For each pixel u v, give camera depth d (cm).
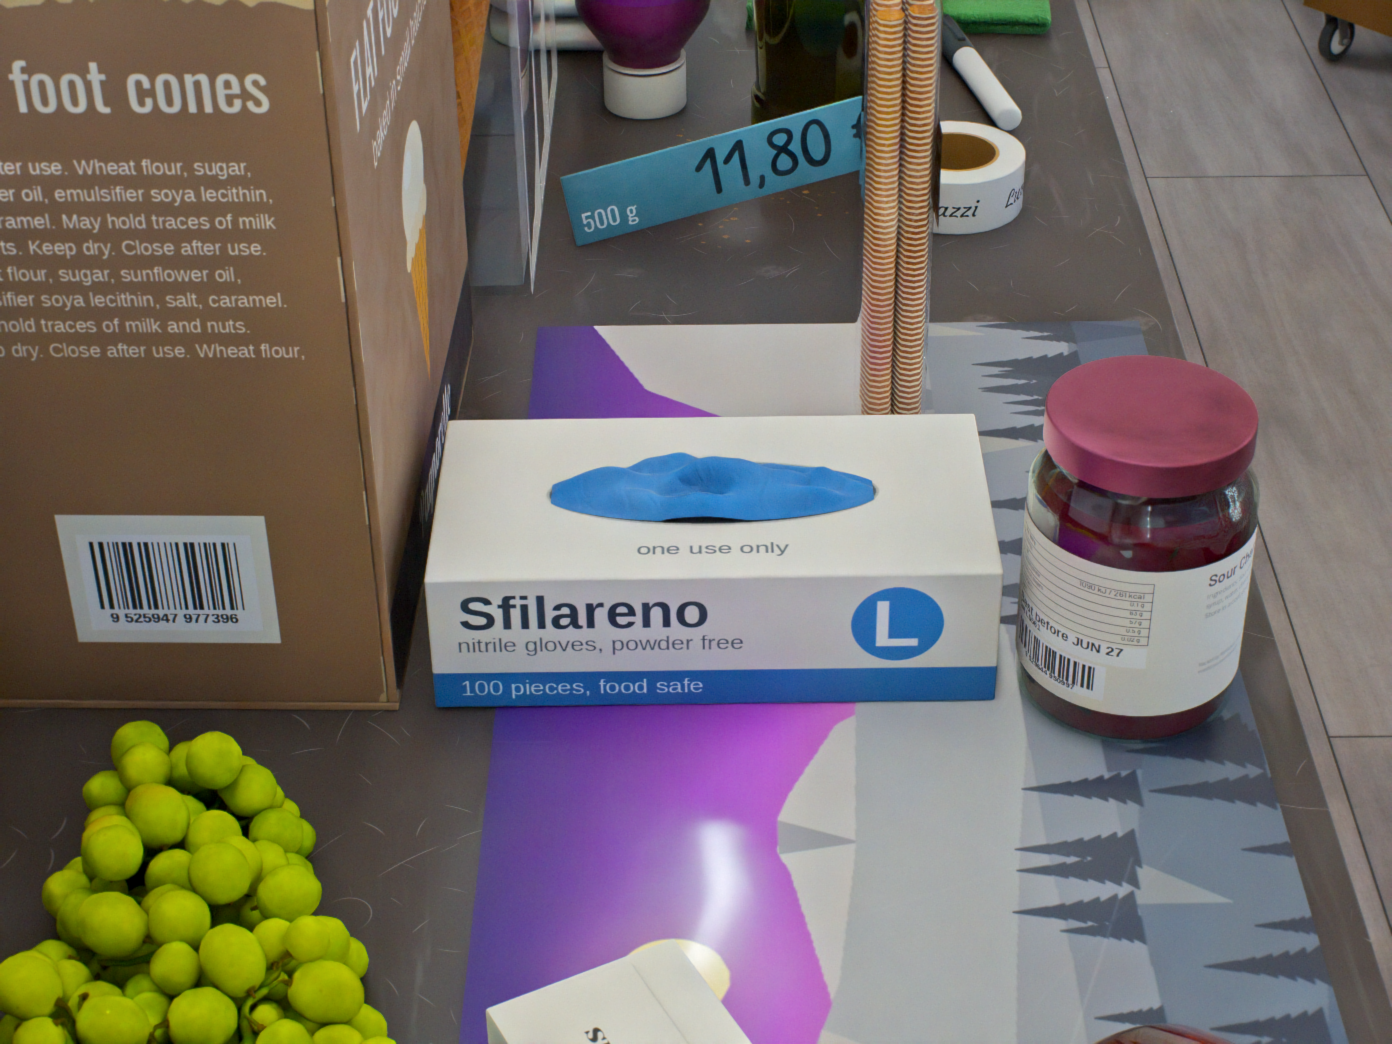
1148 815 92.1
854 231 130.8
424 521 104.8
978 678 97.1
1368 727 241.1
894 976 85.3
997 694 98.1
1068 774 94.0
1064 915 87.7
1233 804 92.5
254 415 90.3
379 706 97.8
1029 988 84.8
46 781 94.6
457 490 99.3
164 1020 78.4
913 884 89.1
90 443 91.2
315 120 83.6
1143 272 126.7
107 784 89.5
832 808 92.6
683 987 67.3
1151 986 84.8
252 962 79.0
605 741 96.0
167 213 85.8
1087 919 87.5
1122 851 90.4
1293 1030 83.0
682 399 116.8
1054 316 123.1
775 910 88.1
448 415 112.4
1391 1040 82.8
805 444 101.8
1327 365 297.5
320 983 79.2
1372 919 219.0
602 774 94.4
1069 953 86.2
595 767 94.7
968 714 97.1
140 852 82.3
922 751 95.3
